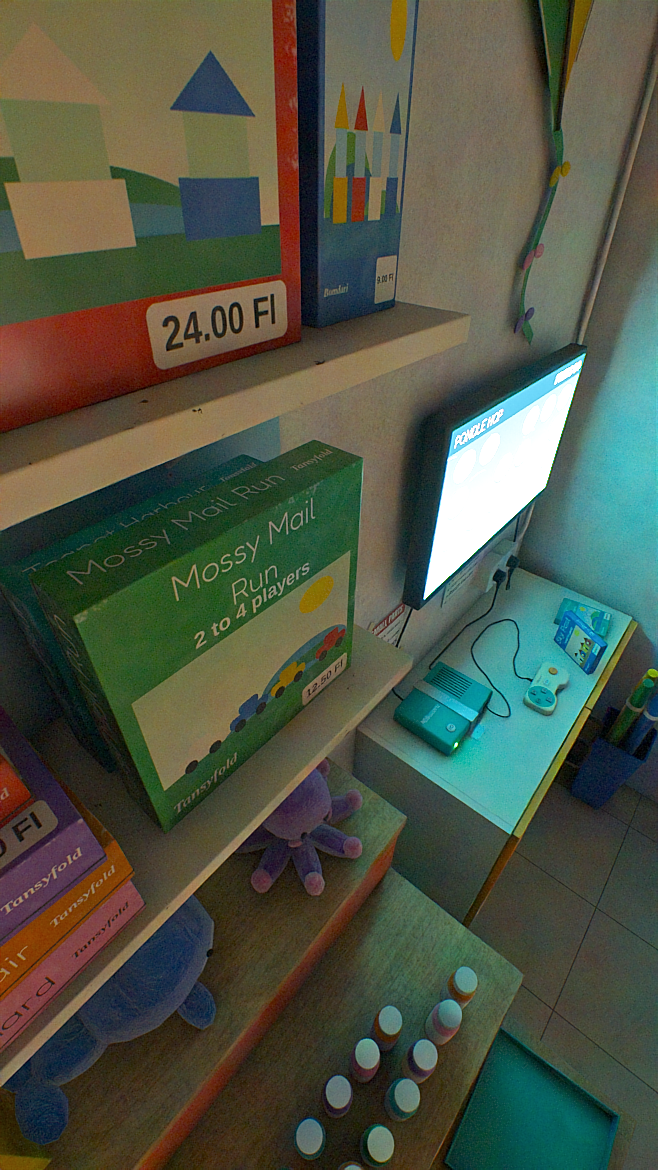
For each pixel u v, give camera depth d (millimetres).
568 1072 839
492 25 549
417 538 871
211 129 195
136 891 348
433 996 766
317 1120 600
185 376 236
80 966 331
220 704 391
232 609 353
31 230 165
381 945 818
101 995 529
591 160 883
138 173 182
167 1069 550
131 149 177
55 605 270
